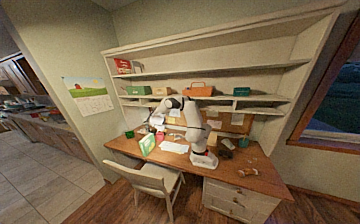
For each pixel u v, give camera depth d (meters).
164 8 0.839
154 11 0.874
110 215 0.975
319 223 0.867
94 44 0.929
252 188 0.592
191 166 0.762
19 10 0.584
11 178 1.419
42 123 1.446
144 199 1.098
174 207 1.018
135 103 1.196
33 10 0.625
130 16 0.962
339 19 0.570
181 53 0.935
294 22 0.503
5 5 0.547
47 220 0.956
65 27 0.754
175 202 1.060
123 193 1.167
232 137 1.130
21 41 0.617
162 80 1.126
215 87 0.958
